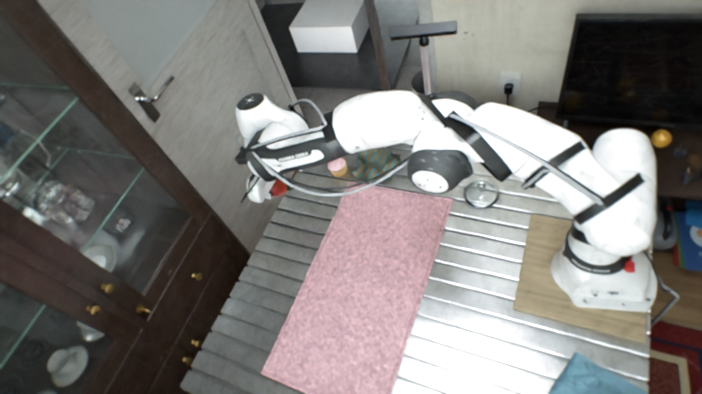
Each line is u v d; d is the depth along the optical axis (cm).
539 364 94.9
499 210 119.9
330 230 128.3
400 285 113.0
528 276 105.4
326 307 114.1
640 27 125.8
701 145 148.4
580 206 72.9
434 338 103.4
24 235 88.4
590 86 147.4
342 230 127.3
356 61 257.1
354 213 130.0
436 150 76.5
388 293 112.4
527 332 99.4
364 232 125.2
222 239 149.9
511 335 99.8
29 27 83.6
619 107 150.2
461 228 119.2
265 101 99.7
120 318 114.1
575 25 131.6
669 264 170.6
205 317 148.5
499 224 118.7
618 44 132.2
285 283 121.6
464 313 105.3
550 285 102.9
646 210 69.1
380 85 239.2
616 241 69.5
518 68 168.5
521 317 101.7
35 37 84.9
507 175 75.9
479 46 166.3
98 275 106.1
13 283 87.7
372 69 249.1
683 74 132.9
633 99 145.9
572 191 72.7
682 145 150.1
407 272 114.7
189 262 136.0
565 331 97.7
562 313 98.5
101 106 100.4
